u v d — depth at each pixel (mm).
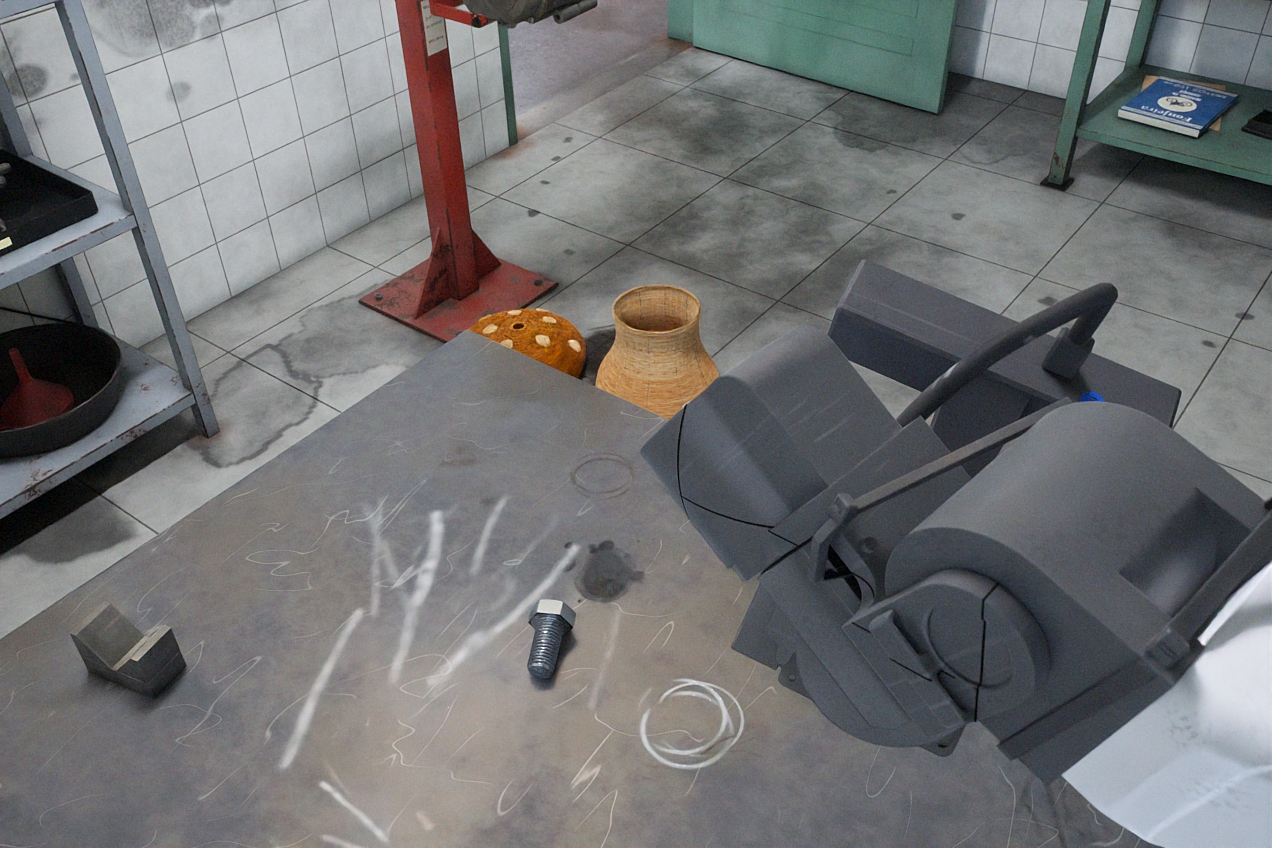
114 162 2013
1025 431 321
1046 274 2832
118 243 2517
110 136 1982
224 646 829
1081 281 2805
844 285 2811
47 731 775
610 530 913
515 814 720
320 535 914
